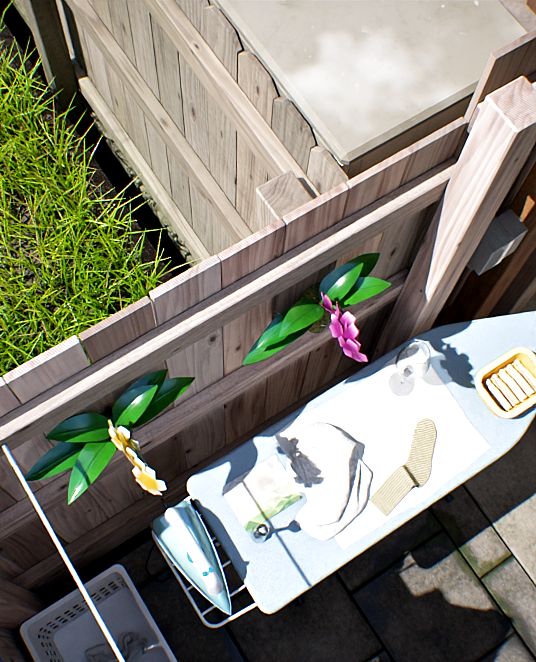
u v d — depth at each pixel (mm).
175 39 2009
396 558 2958
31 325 2809
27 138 3163
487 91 1610
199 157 2482
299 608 2887
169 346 1637
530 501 3045
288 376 2502
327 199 1601
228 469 2158
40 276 2965
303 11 1806
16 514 1999
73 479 1681
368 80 1748
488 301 2601
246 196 2282
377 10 1814
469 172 1685
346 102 1727
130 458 1595
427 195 1776
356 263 1825
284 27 1789
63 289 2775
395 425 2215
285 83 1748
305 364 2501
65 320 2909
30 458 1821
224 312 1657
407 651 2849
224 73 1920
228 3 1809
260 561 2080
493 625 2889
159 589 2893
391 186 1728
